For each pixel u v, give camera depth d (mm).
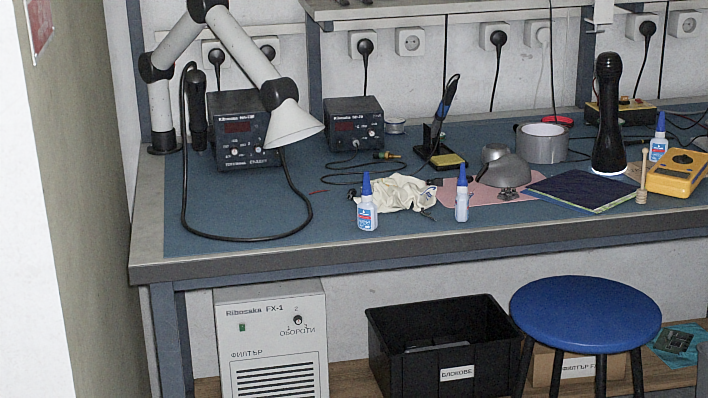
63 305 1150
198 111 1838
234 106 1973
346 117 2045
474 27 2305
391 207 1751
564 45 2366
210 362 2514
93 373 1370
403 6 1916
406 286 2540
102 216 1691
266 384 2169
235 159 1962
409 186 1754
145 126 2182
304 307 2113
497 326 2444
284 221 1713
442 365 2256
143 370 2308
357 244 1615
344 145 2068
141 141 2212
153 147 2124
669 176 1771
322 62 2266
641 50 2411
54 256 1116
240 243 1624
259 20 2200
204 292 2434
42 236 1093
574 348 1834
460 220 1683
